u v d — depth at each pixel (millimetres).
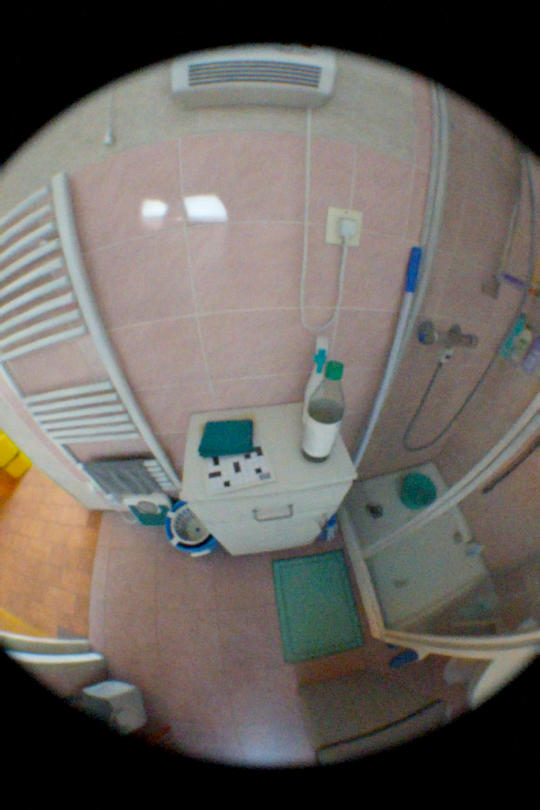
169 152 225
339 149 257
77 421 536
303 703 375
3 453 1006
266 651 673
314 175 300
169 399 636
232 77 96
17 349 336
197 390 632
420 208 343
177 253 376
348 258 435
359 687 404
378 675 452
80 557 889
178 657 604
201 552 882
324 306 517
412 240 404
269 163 276
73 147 137
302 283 437
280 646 693
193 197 303
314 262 436
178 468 891
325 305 514
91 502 1070
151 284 408
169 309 458
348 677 515
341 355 627
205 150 238
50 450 696
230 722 351
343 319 547
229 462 550
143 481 786
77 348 458
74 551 904
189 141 217
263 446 589
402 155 256
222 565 999
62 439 576
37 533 905
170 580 907
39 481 1202
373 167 283
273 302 493
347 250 423
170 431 731
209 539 1099
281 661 634
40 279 307
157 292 424
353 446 981
